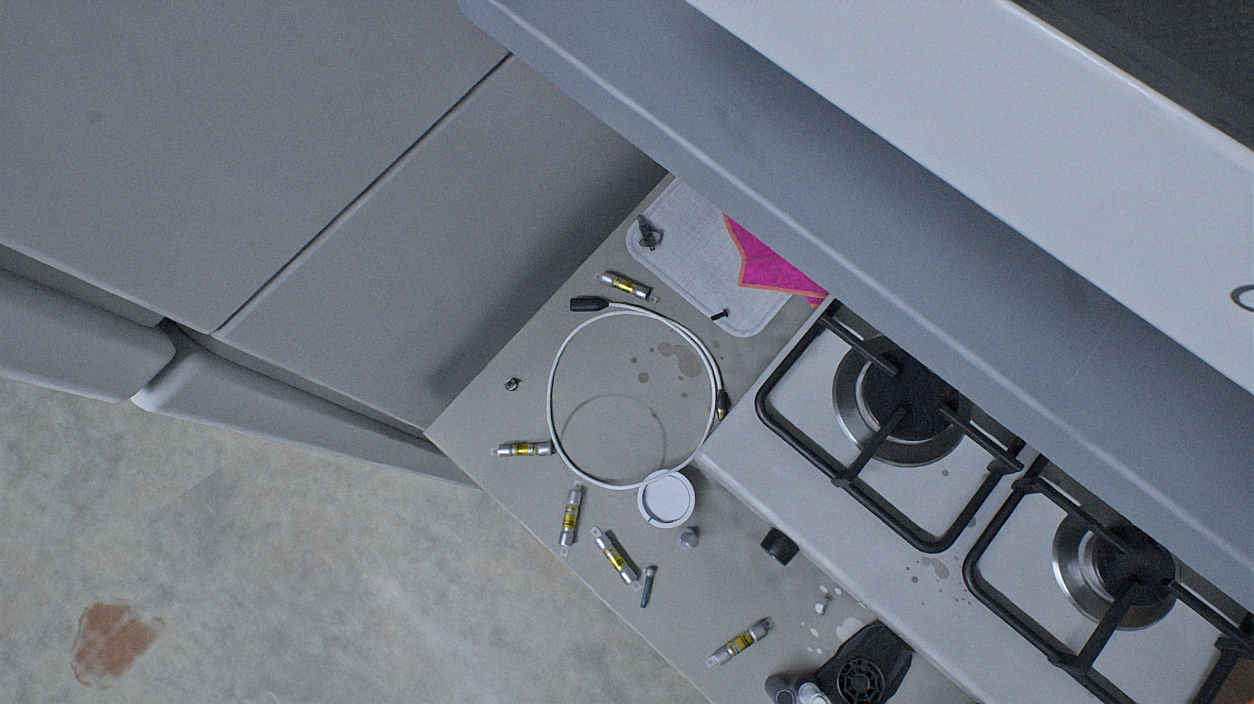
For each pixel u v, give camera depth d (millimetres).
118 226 318
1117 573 556
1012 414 167
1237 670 667
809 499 601
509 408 689
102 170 294
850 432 613
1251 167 106
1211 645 564
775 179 174
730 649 613
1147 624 566
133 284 346
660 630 631
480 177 539
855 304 179
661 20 187
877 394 599
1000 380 160
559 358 701
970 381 169
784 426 618
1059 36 112
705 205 739
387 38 371
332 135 386
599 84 184
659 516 641
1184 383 158
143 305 362
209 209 353
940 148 148
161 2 268
